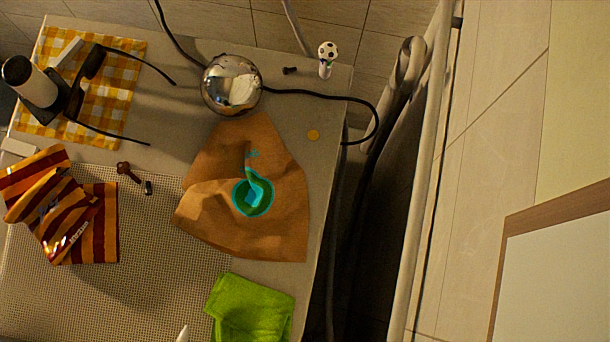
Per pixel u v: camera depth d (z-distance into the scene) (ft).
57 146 3.089
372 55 4.554
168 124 3.147
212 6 4.253
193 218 2.991
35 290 2.944
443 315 2.062
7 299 2.945
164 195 3.058
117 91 3.182
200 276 2.981
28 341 2.901
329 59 2.820
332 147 3.124
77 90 3.051
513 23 1.870
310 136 3.132
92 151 3.114
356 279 5.474
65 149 3.116
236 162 3.052
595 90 1.164
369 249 4.900
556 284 1.076
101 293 2.958
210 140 3.011
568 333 0.980
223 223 2.996
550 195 1.314
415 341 2.422
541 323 1.104
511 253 1.361
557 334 1.022
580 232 1.021
